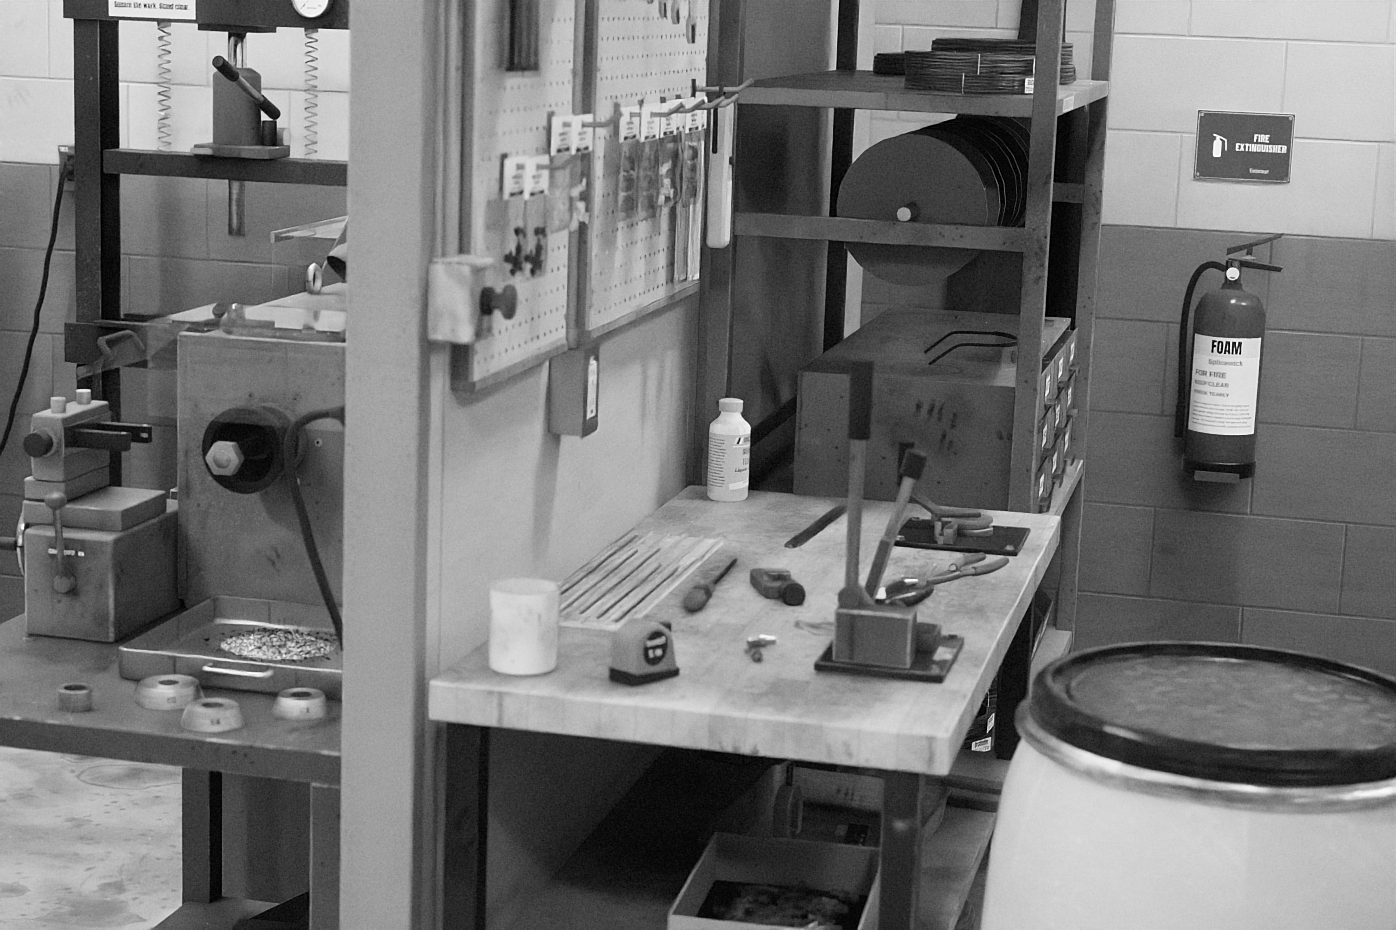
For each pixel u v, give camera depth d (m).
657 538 3.501
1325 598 5.332
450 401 2.830
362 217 2.697
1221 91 5.205
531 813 3.278
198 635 3.370
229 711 2.973
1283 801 2.405
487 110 2.794
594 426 3.255
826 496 3.863
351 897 2.840
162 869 4.704
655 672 2.800
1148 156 5.263
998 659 3.062
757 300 4.406
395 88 2.664
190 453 3.449
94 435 3.351
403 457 2.733
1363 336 5.221
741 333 4.299
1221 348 5.128
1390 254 5.180
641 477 3.704
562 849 3.439
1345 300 5.217
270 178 5.369
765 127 4.358
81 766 5.290
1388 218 5.169
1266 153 5.202
